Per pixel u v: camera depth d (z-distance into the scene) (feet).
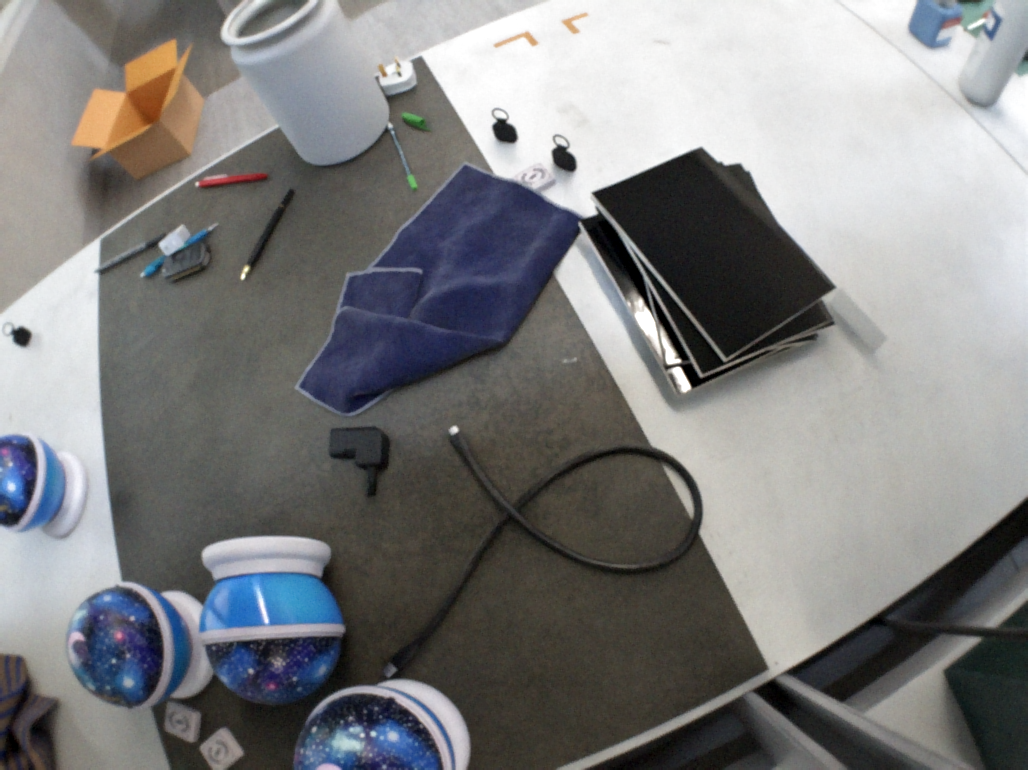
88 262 2.433
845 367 1.581
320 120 2.026
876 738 0.684
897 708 1.178
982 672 1.018
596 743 1.303
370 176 2.213
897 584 1.313
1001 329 1.513
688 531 1.486
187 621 1.526
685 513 1.506
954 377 1.494
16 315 2.435
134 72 6.727
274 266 2.122
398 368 1.744
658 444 1.604
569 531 1.545
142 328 2.150
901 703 1.181
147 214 2.448
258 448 1.821
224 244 2.233
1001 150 1.766
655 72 2.190
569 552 1.499
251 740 1.432
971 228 1.668
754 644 1.332
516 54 2.379
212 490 1.790
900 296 1.630
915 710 1.162
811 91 2.023
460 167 2.129
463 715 1.389
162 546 1.740
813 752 0.765
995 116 1.834
